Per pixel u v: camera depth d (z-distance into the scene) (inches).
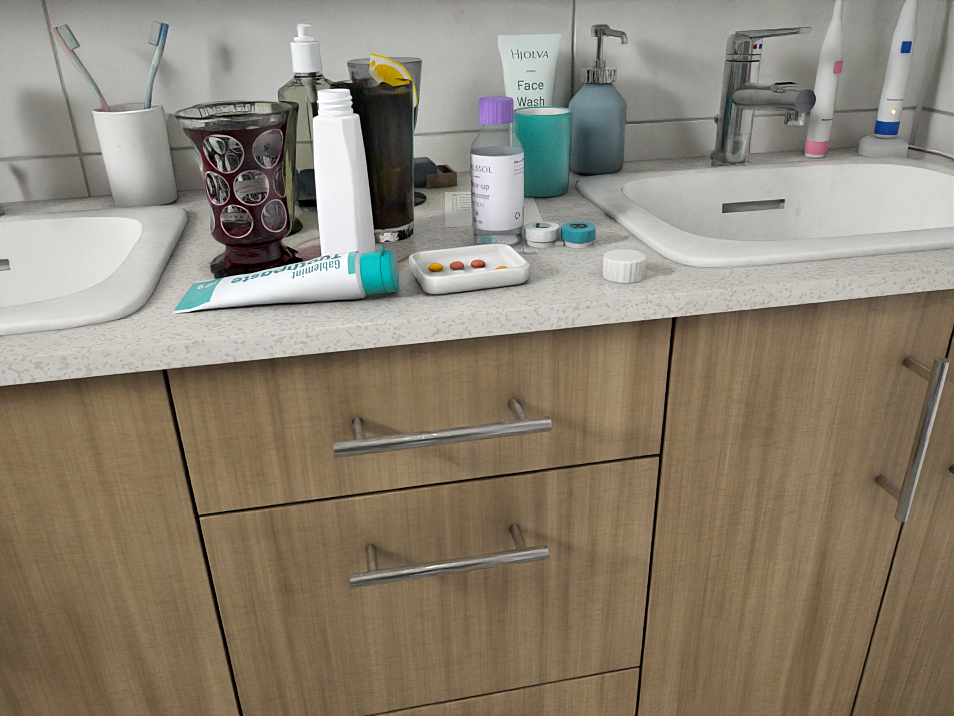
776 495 29.48
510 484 26.79
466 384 24.79
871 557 32.02
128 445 23.37
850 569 32.07
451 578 28.03
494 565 25.94
